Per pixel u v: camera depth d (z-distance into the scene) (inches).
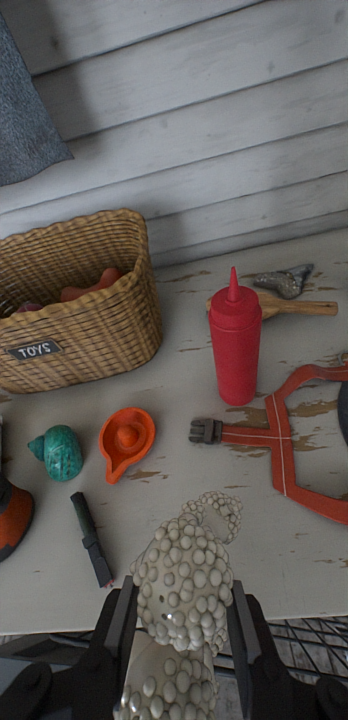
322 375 13.34
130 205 19.92
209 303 17.82
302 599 9.23
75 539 11.83
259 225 21.73
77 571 11.07
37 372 15.59
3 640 29.63
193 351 17.15
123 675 3.87
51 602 10.61
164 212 20.39
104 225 17.88
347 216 21.83
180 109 16.01
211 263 22.80
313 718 3.08
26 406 17.16
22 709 2.95
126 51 14.08
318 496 10.61
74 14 12.88
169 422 14.41
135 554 11.03
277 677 3.30
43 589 10.93
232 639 4.44
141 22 13.16
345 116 16.57
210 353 16.76
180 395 15.31
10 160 13.52
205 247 23.15
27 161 13.40
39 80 14.68
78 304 11.67
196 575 4.12
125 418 14.66
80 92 15.07
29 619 10.42
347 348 14.98
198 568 4.26
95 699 3.05
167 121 16.36
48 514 12.73
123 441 13.43
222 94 15.45
